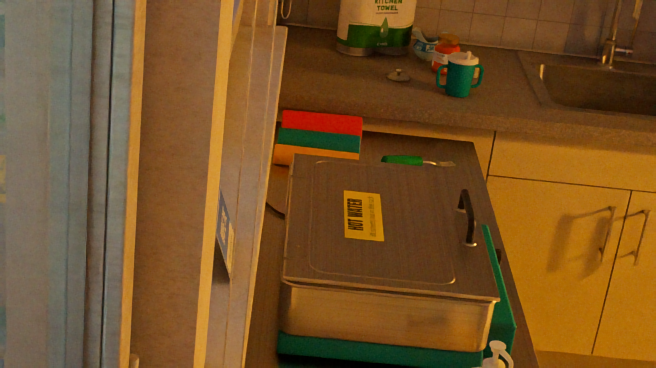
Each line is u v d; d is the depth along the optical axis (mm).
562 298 3210
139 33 989
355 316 1890
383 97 2981
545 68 3410
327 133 2766
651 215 3100
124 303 1080
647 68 3472
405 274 1909
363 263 1929
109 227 1041
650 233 3123
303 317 1892
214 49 1075
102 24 962
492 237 2449
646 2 3442
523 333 2096
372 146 2848
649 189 3068
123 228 1042
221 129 1281
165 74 1086
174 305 1191
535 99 3099
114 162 1014
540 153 3028
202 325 1312
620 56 3513
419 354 1925
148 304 1191
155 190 1136
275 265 2230
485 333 1910
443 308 1882
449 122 2952
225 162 2041
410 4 3267
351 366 1935
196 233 1156
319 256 1935
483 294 1876
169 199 1140
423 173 2309
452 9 3458
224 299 1605
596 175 3053
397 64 3248
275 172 2638
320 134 2759
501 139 3013
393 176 2279
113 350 1096
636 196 3077
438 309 1883
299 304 1881
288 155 2671
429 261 1962
